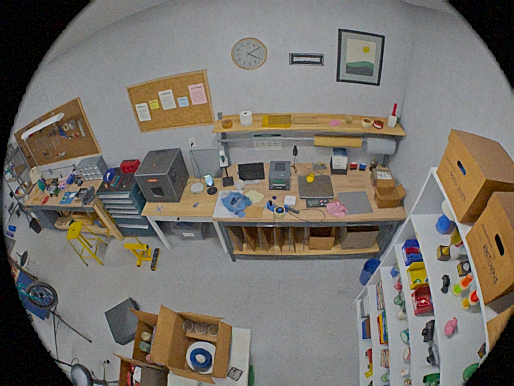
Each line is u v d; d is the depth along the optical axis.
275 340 2.244
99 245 3.104
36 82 1.623
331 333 2.247
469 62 0.869
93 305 2.424
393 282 1.678
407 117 1.966
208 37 1.675
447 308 0.879
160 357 1.180
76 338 2.029
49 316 2.144
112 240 3.169
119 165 2.782
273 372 1.998
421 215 1.287
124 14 1.126
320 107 2.164
